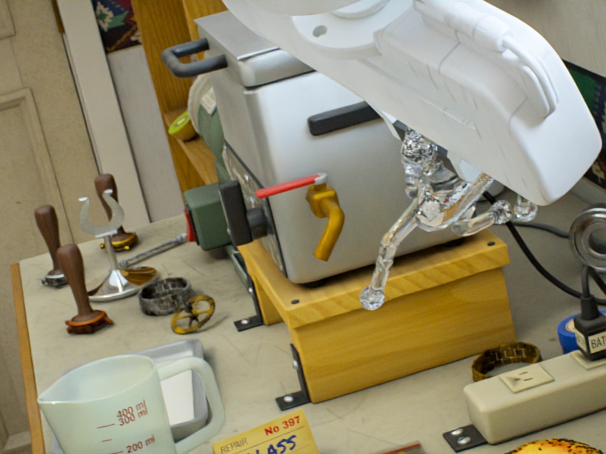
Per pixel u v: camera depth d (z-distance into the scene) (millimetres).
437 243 1313
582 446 1063
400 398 1289
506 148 607
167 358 1482
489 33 575
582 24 1518
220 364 1450
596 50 1501
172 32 2877
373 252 1302
